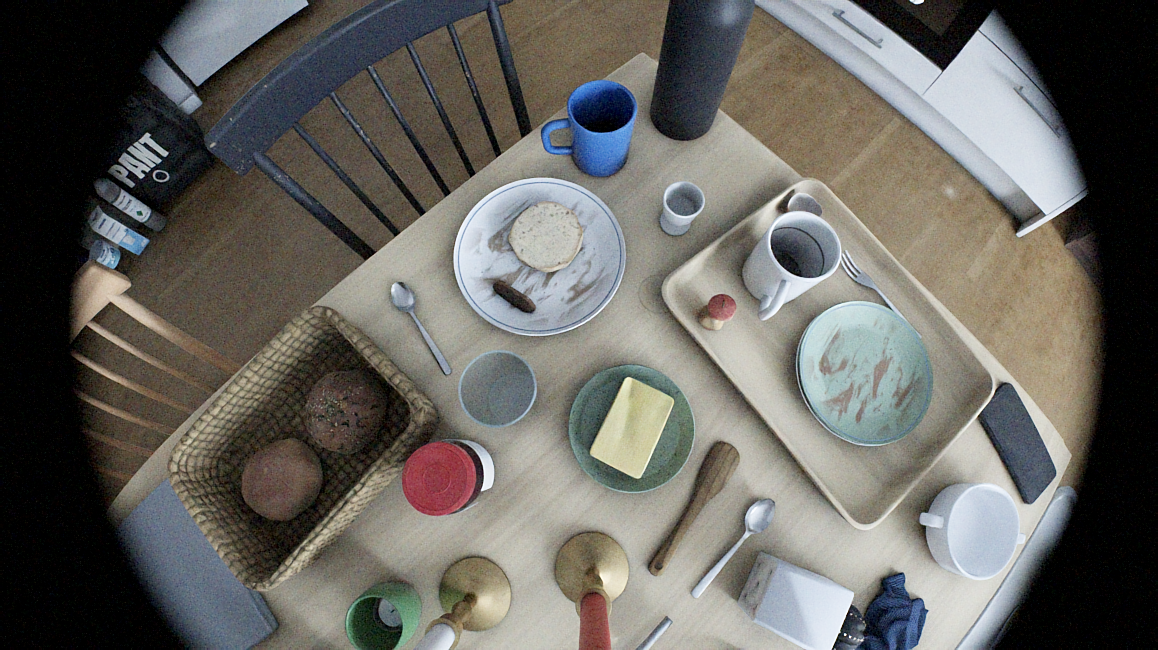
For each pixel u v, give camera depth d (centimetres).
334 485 48.3
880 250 53.7
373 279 55.4
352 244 67.4
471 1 55.2
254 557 41.9
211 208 141.7
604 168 56.7
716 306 48.7
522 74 154.8
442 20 55.7
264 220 140.2
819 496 48.6
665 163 59.8
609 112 56.7
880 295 53.6
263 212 141.0
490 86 153.4
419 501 39.6
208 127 151.2
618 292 55.0
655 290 55.0
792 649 44.4
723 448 49.5
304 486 45.1
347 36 49.6
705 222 57.4
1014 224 140.3
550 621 45.4
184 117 138.9
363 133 60.3
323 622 45.0
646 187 58.8
